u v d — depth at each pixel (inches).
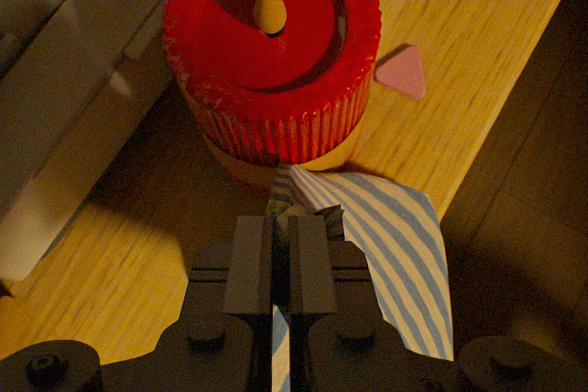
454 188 12.63
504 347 3.08
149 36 10.18
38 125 9.87
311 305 3.60
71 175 10.88
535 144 43.38
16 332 11.64
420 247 10.80
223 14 8.77
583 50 44.80
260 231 4.49
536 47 44.92
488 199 42.62
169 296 12.27
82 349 3.14
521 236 42.02
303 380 3.47
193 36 8.53
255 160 10.03
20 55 10.29
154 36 10.19
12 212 9.87
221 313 3.45
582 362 40.19
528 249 41.82
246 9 8.78
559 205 42.42
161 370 2.99
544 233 42.03
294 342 3.60
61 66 10.08
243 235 4.43
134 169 12.84
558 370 3.02
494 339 3.24
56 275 12.41
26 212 10.24
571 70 44.49
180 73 8.39
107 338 12.12
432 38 13.31
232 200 12.65
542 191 42.66
